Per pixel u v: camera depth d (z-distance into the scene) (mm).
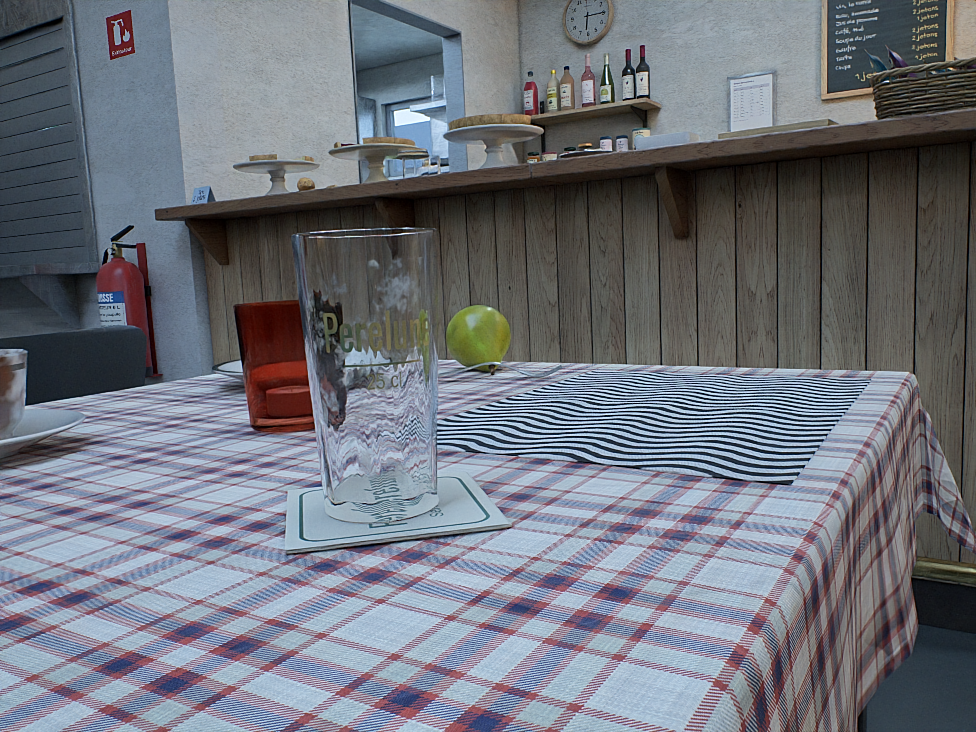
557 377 782
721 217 1936
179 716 206
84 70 3075
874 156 1747
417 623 253
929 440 722
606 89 4442
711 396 628
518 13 4815
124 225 3069
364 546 327
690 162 1793
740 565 287
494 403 645
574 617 252
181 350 2987
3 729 204
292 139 3292
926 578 1801
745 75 4170
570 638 239
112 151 3049
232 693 216
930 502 720
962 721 1450
